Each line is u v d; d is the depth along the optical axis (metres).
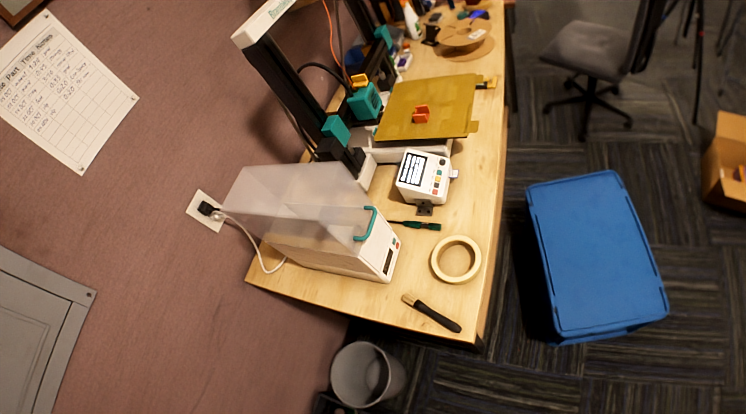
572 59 1.173
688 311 0.824
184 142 0.663
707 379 0.667
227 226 0.792
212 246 0.751
